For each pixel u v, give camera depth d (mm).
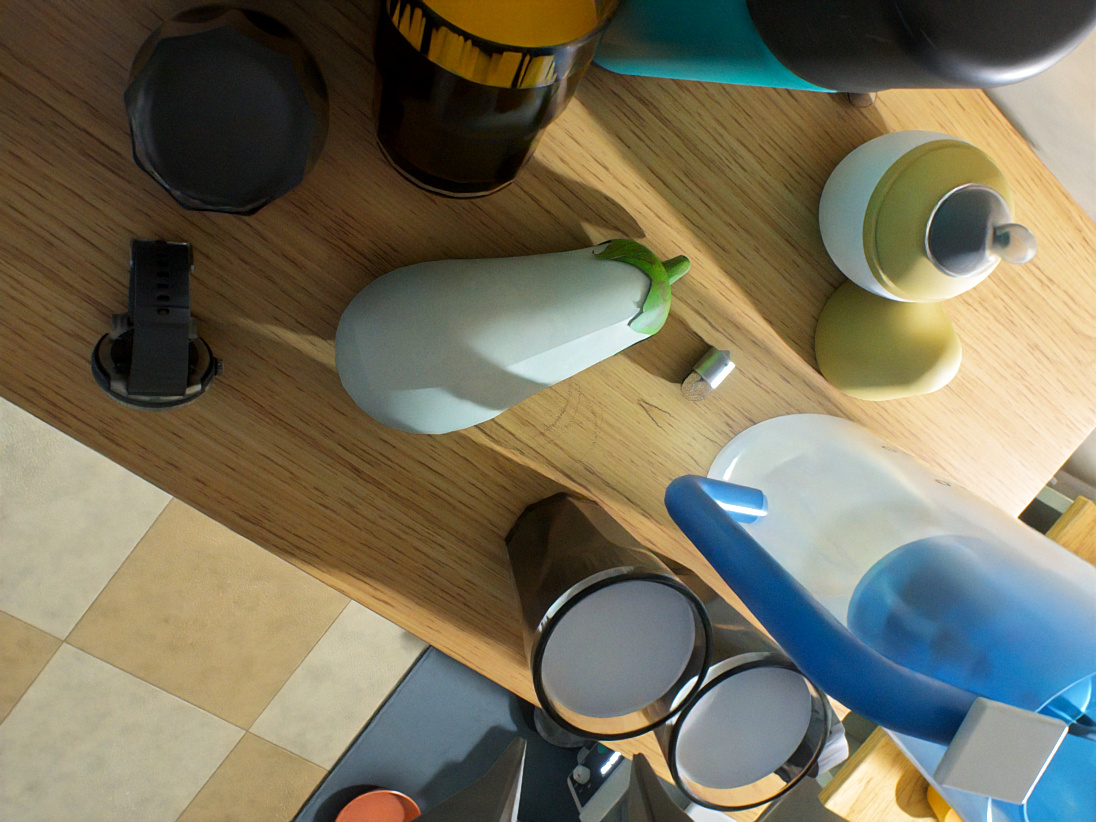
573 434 528
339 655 1532
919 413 580
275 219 456
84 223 436
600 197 491
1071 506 1085
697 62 341
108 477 1358
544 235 490
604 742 597
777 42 275
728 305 527
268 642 1495
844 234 479
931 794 1116
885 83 259
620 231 499
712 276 520
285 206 455
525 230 487
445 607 541
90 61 417
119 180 434
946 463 596
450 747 1631
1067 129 557
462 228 479
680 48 341
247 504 494
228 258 456
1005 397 592
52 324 445
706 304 524
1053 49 233
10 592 1373
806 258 530
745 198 511
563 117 474
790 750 499
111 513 1375
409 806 1623
